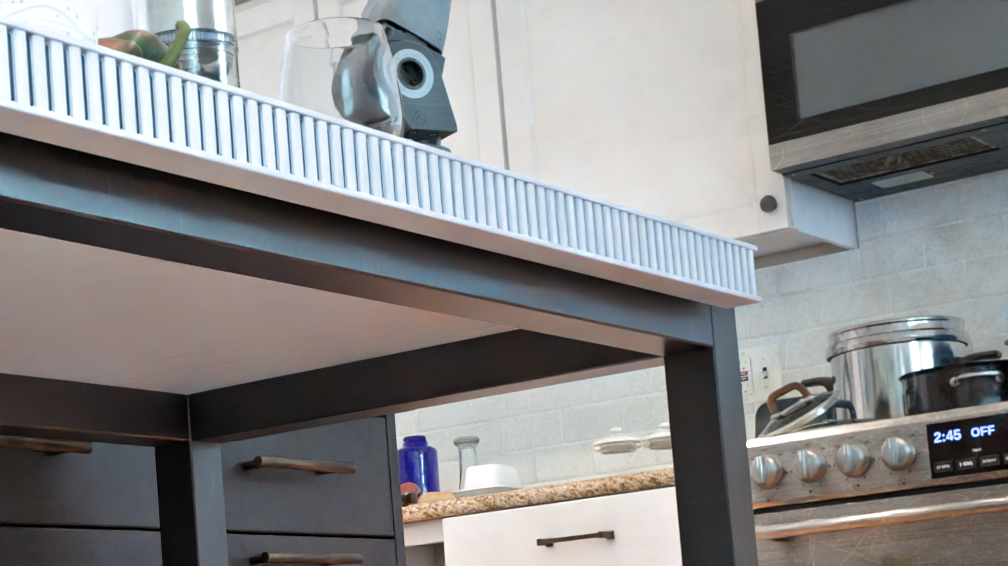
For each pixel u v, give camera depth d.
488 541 3.904
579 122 4.211
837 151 3.771
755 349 4.284
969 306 4.007
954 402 3.425
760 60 3.872
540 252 1.350
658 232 1.463
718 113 4.015
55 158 1.036
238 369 1.821
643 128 4.118
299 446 2.304
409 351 1.785
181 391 1.921
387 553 2.412
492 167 1.290
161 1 1.295
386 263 1.259
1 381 1.749
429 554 4.756
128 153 1.045
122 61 1.024
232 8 1.314
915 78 3.699
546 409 4.604
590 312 1.455
